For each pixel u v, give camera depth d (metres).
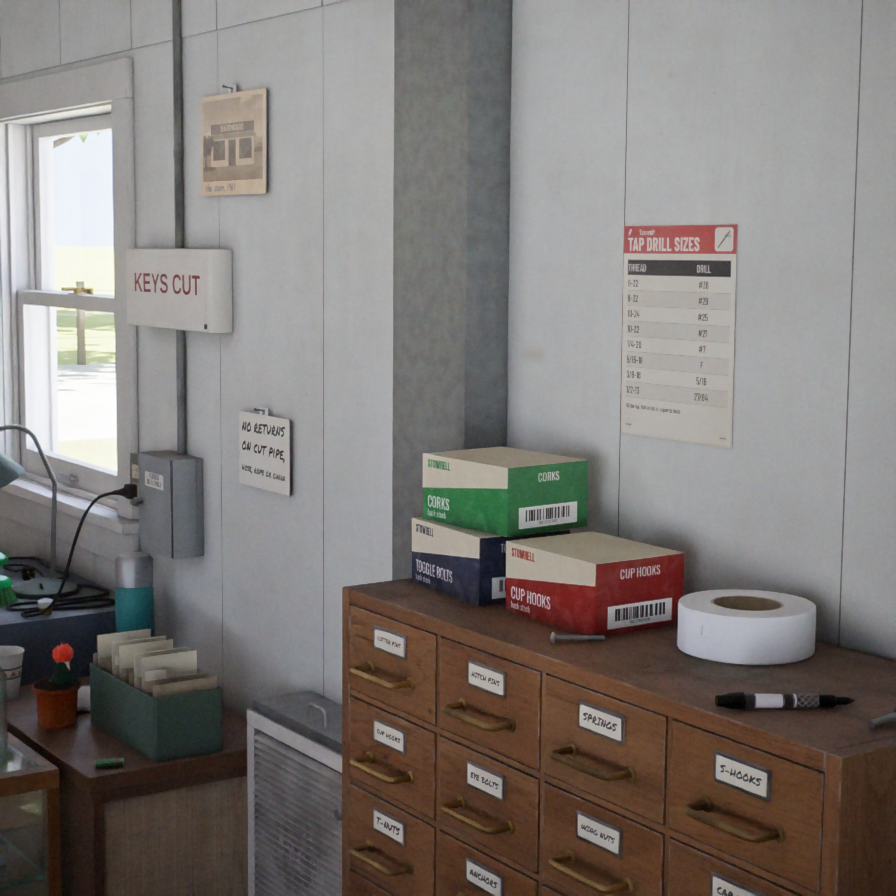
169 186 3.419
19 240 4.301
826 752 1.538
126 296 3.591
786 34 1.975
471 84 2.391
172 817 2.969
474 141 2.404
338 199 2.860
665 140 2.162
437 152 2.462
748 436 2.069
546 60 2.359
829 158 1.931
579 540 2.117
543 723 1.902
